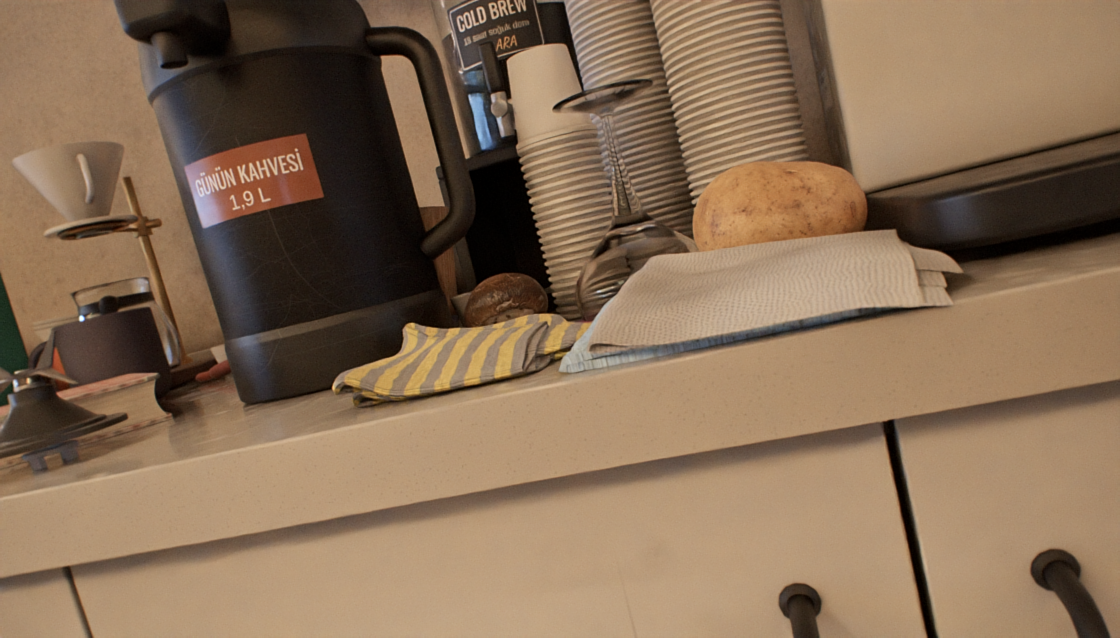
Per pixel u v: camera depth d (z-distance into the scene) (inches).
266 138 20.13
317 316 20.68
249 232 20.47
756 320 12.61
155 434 20.46
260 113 20.06
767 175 18.87
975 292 12.18
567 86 22.95
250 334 21.13
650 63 26.65
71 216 37.83
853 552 13.67
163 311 42.49
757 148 22.90
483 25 32.85
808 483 13.61
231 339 21.79
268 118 20.11
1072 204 13.86
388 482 14.21
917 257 13.48
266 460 14.62
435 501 15.06
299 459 14.48
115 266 47.45
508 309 21.63
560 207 23.04
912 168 22.59
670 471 14.05
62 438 18.24
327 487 14.47
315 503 14.57
